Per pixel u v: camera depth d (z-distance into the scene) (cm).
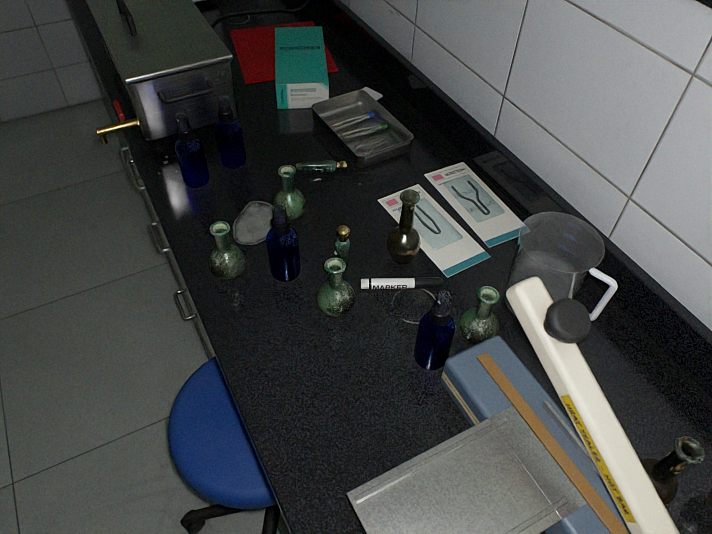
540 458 62.9
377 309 85.0
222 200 100.3
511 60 94.2
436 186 103.8
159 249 131.9
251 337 81.2
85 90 266.2
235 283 87.7
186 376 173.3
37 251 206.1
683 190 73.4
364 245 93.7
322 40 126.7
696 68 66.2
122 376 172.8
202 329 154.5
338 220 97.5
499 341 73.5
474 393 68.5
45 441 158.5
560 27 82.4
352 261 91.3
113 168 238.2
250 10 149.9
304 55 122.4
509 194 101.1
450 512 58.8
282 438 71.2
